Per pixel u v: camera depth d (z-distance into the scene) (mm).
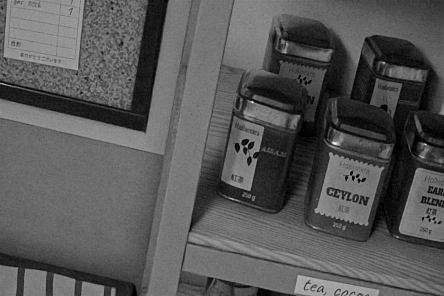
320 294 1136
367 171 1137
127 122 1533
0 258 1637
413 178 1167
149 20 1464
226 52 1507
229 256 1118
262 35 1495
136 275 1672
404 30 1487
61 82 1514
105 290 1633
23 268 1628
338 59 1508
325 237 1167
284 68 1325
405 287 1136
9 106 1549
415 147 1158
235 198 1182
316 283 1130
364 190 1147
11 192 1611
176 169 1076
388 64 1328
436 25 1482
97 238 1644
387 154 1130
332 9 1476
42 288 1598
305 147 1344
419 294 1136
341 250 1151
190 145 1064
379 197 1158
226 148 1167
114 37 1482
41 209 1623
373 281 1134
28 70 1506
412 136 1171
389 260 1157
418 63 1344
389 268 1143
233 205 1179
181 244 1115
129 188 1604
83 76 1509
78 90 1519
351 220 1164
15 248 1655
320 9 1476
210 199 1178
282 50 1316
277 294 1683
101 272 1671
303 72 1329
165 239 1112
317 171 1156
